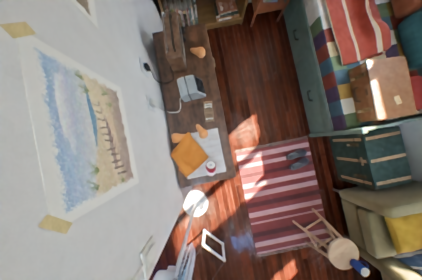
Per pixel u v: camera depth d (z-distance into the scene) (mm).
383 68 1133
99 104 383
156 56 965
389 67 1133
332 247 1234
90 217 296
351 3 1288
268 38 1775
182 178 933
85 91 345
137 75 662
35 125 232
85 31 387
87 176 305
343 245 1237
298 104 1744
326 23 1312
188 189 1236
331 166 1715
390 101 1122
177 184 946
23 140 214
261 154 1713
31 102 232
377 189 1320
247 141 1725
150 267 454
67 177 265
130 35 673
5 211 183
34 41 255
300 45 1585
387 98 1123
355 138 1405
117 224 364
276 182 1700
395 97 1123
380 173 1324
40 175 226
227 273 1664
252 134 1728
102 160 355
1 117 196
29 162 216
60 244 235
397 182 1321
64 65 304
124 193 413
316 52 1428
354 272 1667
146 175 561
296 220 1683
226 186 1703
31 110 230
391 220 1191
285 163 1709
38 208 216
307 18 1450
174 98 954
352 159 1479
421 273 1113
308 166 1708
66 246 243
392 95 1124
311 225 1521
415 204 1116
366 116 1192
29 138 222
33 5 267
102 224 321
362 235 1398
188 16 1565
